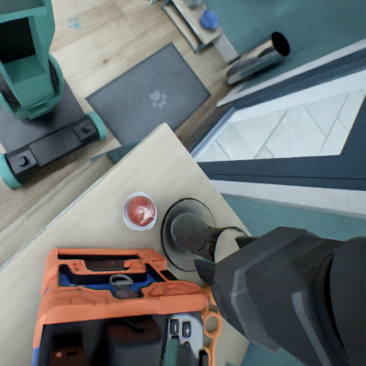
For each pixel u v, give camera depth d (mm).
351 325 88
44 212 586
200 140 1191
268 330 132
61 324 131
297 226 397
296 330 111
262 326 134
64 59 1244
